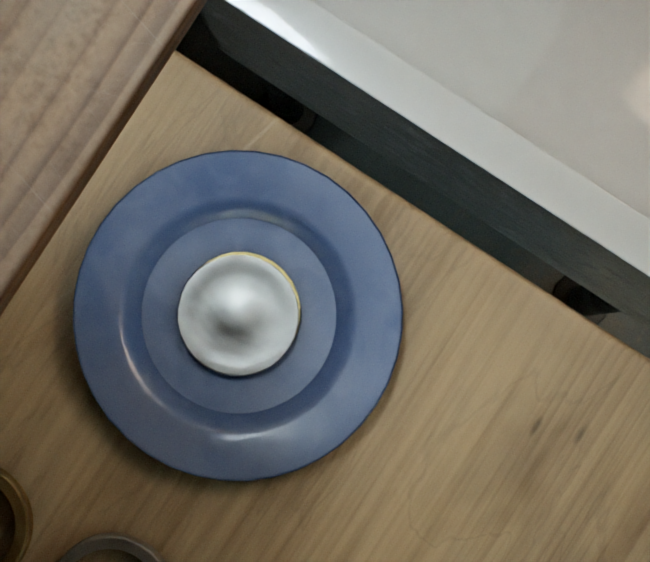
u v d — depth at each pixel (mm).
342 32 1082
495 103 1351
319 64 1094
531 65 1352
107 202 1078
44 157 578
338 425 1057
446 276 1077
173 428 1058
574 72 1352
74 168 578
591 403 1074
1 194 577
